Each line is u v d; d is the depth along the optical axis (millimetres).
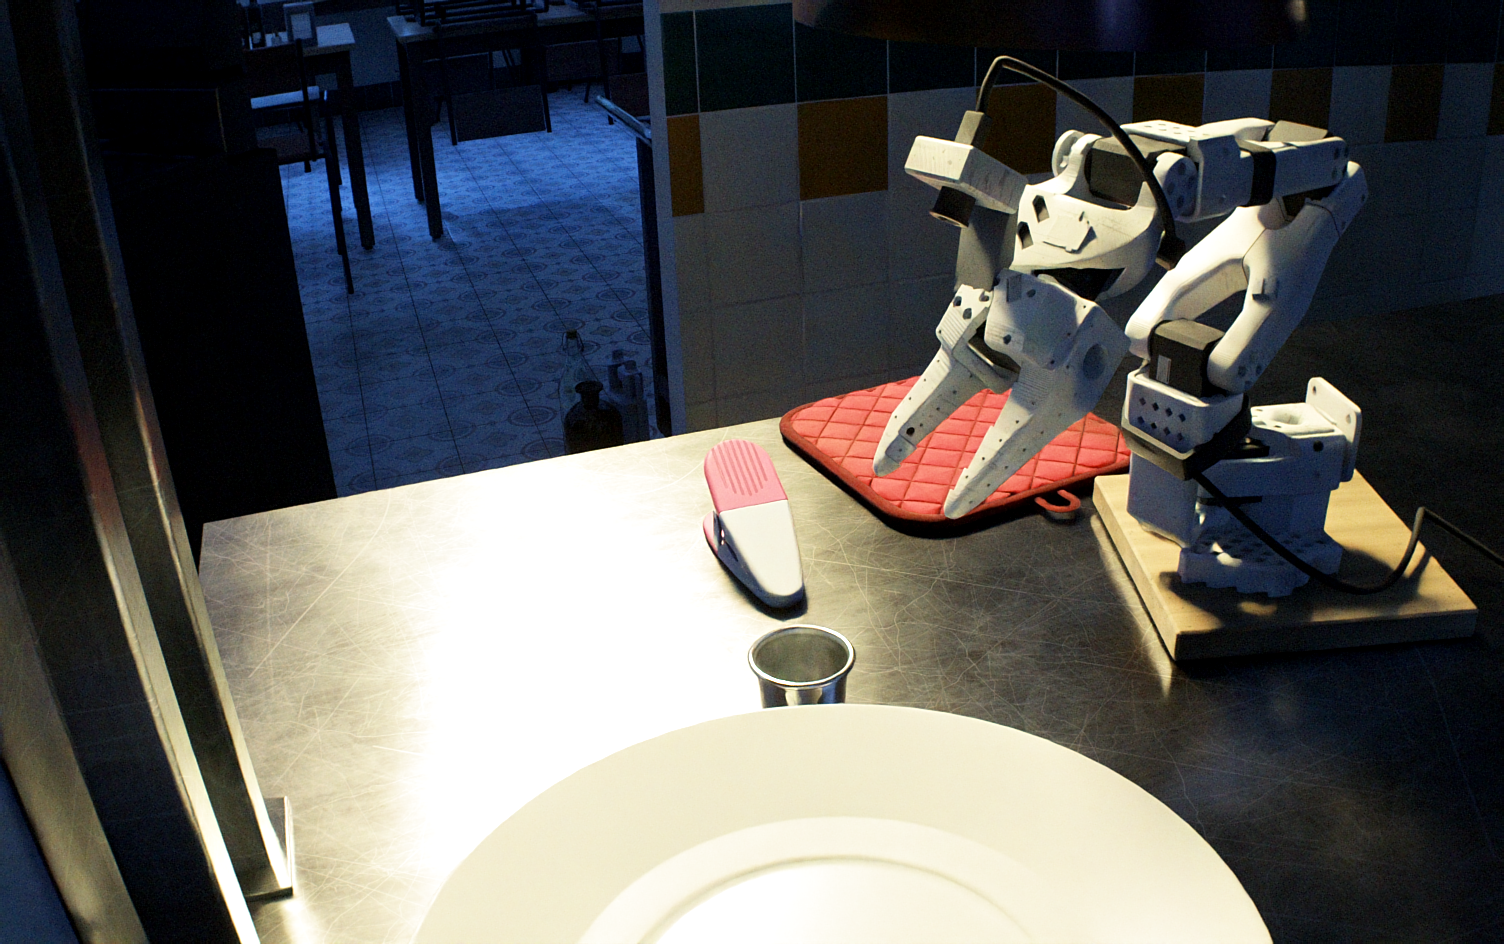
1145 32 343
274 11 5120
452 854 518
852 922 415
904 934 409
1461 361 938
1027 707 591
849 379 2119
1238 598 628
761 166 1918
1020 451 513
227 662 648
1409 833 494
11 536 319
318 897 496
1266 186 552
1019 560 708
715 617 671
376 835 529
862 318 2080
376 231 4763
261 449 1947
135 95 1832
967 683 610
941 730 478
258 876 501
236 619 685
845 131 1937
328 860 515
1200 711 579
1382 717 564
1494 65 2295
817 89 1895
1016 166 2054
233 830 493
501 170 5528
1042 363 504
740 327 2018
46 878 353
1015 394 515
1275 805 518
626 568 719
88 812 405
